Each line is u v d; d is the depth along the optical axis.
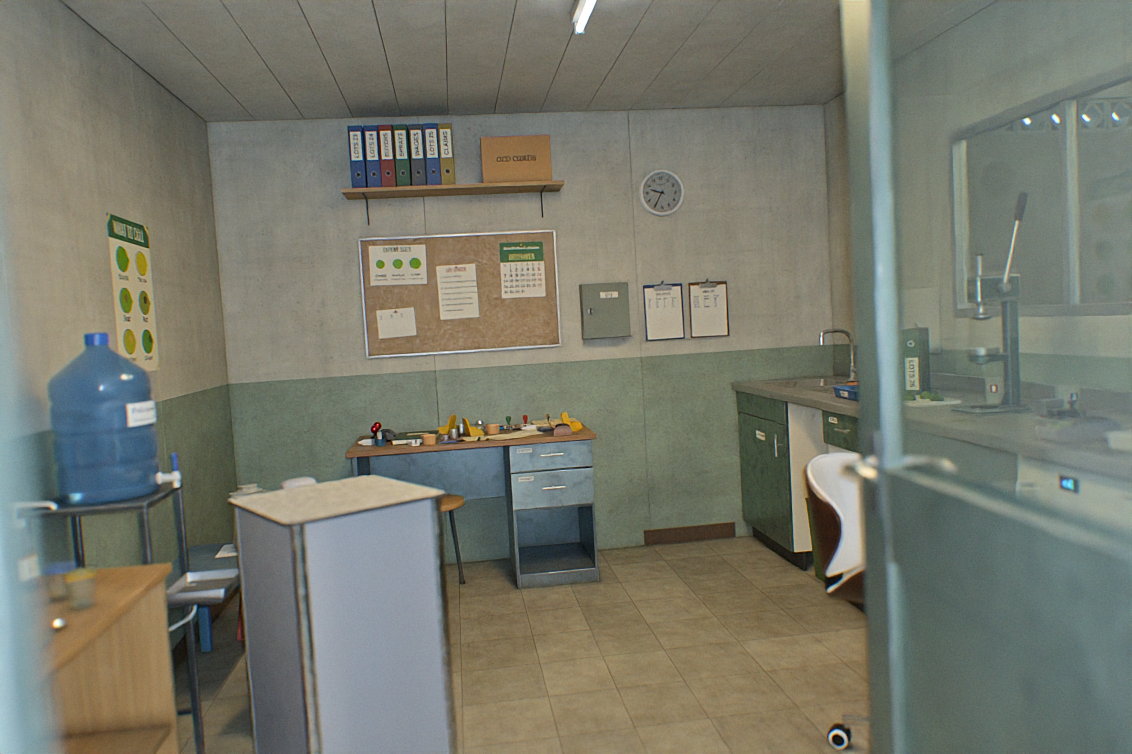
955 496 1.296
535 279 4.757
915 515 1.423
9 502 0.478
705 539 4.975
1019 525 1.142
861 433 1.609
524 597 4.126
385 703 2.189
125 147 3.324
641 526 4.926
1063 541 1.056
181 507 2.649
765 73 4.208
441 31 3.336
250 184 4.550
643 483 4.914
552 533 4.814
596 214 4.797
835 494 2.529
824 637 3.410
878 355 1.519
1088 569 1.014
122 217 3.244
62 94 2.797
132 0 2.859
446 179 4.450
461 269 4.702
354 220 4.629
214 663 3.519
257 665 2.330
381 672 2.181
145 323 3.410
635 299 4.851
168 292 3.716
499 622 3.802
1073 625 1.047
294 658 2.100
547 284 4.768
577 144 4.762
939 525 1.348
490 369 4.766
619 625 3.677
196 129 4.312
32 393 2.466
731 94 4.579
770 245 4.936
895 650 1.540
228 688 3.258
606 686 3.077
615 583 4.259
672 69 4.044
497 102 4.457
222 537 4.286
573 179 4.770
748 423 4.770
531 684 3.132
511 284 4.742
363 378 4.679
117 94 3.278
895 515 1.494
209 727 2.939
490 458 4.742
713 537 4.980
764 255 4.935
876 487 1.549
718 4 3.221
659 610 3.834
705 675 3.121
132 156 3.393
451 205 4.691
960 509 1.284
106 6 2.897
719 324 4.899
